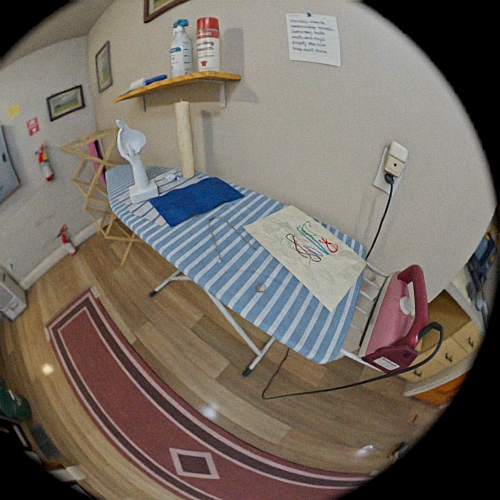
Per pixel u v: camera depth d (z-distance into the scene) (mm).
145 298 1274
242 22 225
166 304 1244
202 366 938
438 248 230
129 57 523
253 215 510
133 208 556
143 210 545
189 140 583
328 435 479
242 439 580
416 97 101
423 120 125
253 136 514
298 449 460
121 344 1005
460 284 195
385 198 331
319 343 258
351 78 206
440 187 170
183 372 908
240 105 464
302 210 560
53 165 1096
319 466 294
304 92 319
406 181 257
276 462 413
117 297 1270
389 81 134
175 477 341
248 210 527
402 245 341
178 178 678
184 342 1050
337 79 234
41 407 454
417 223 275
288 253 407
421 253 290
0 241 838
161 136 797
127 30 369
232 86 429
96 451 368
